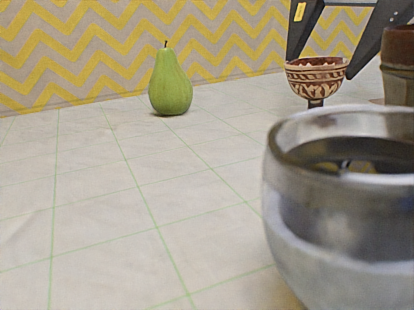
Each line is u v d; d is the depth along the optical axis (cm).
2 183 34.6
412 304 12.4
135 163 36.3
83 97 64.3
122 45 63.8
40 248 23.9
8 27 56.6
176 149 39.0
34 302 19.2
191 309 17.8
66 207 28.9
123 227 25.4
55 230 25.8
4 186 33.9
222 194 28.6
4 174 36.7
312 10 44.6
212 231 23.9
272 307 17.5
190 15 66.4
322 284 13.2
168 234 24.1
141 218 26.3
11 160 40.4
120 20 62.3
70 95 63.4
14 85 59.6
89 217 27.1
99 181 33.0
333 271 12.5
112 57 63.8
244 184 29.9
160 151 38.9
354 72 39.6
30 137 48.3
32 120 57.0
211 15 67.9
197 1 66.0
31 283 20.7
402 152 15.8
